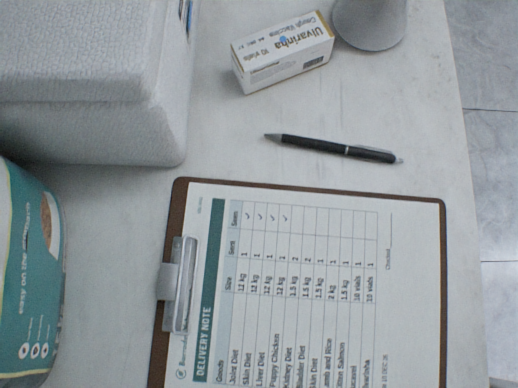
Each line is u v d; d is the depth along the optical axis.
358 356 0.379
